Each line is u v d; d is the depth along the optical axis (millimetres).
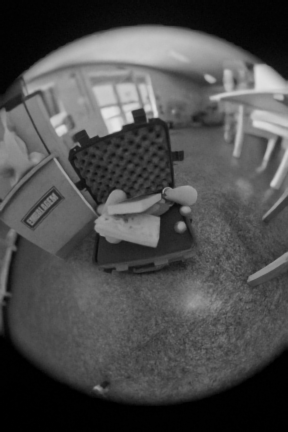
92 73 861
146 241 285
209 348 139
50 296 338
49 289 368
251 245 342
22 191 225
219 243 402
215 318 216
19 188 210
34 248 634
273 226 344
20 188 214
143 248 347
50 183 318
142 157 377
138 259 314
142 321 265
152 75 1698
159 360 142
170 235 358
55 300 324
